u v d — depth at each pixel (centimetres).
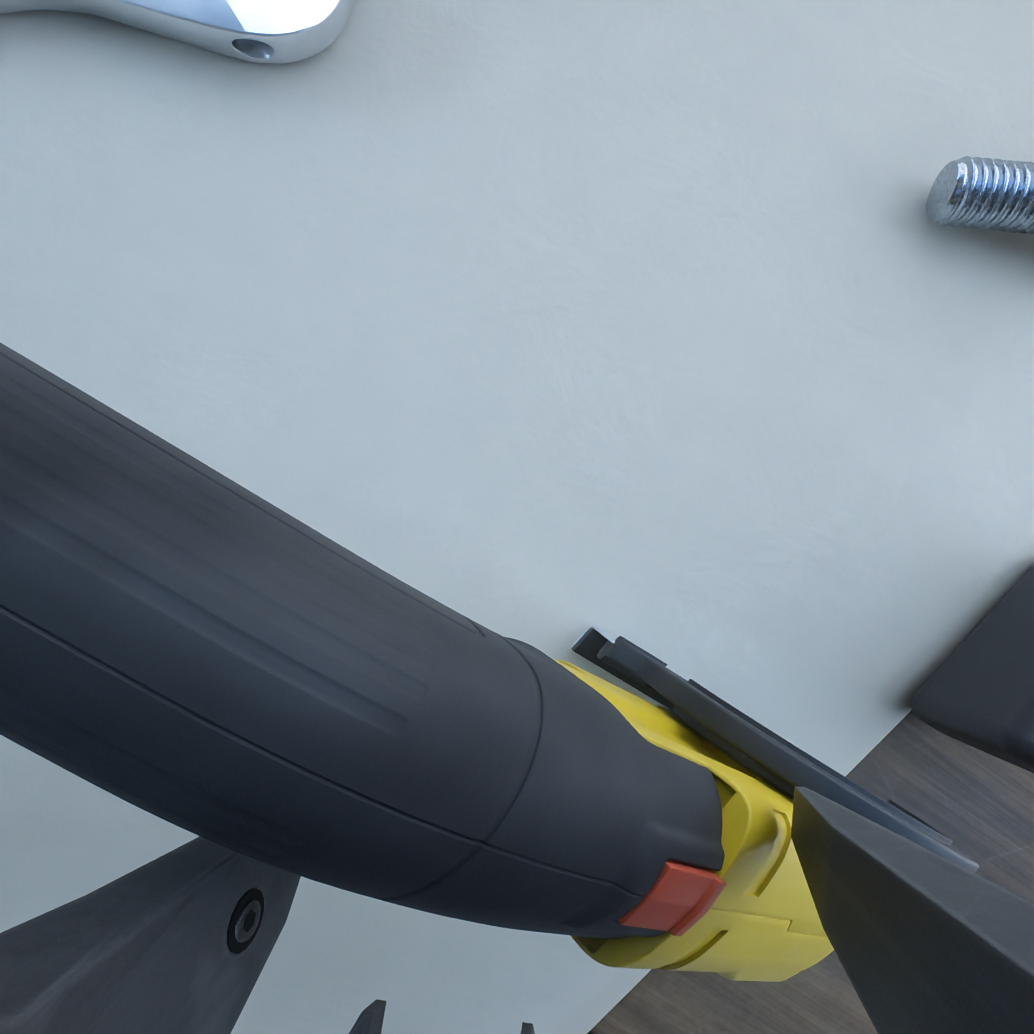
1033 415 21.6
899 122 20.8
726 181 20.4
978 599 21.7
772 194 20.6
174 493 7.9
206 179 19.3
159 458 8.3
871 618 21.4
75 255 19.1
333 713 7.4
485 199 19.9
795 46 20.4
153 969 7.8
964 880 8.4
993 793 22.1
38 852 19.8
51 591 6.9
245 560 7.7
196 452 19.6
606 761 9.3
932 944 8.0
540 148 20.0
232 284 19.5
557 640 20.7
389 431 20.0
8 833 19.7
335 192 19.6
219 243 19.4
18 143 18.8
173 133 19.1
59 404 8.1
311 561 8.3
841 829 9.8
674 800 10.1
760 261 20.6
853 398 21.1
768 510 21.0
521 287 20.1
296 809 7.4
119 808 19.9
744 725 14.0
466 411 20.1
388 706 7.6
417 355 20.0
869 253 20.9
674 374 20.6
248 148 19.3
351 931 20.6
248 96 19.3
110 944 7.2
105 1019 7.1
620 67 20.0
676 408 20.6
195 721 7.1
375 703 7.6
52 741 7.3
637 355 20.5
